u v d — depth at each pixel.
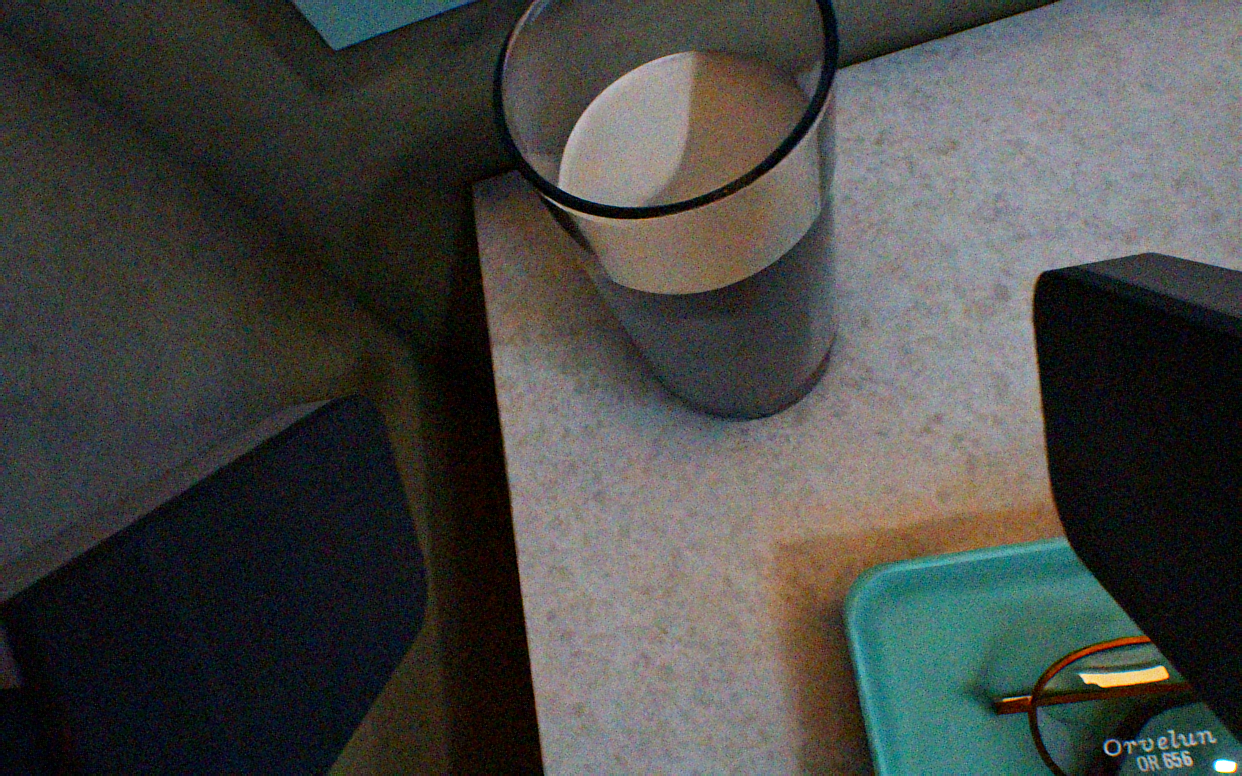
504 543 0.522
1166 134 0.263
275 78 0.267
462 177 0.334
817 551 0.250
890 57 0.298
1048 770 0.213
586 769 0.247
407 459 0.419
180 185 0.295
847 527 0.250
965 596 0.231
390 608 0.068
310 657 0.056
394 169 0.321
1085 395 0.054
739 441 0.267
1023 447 0.244
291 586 0.055
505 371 0.298
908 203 0.278
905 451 0.252
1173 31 0.273
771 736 0.237
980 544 0.239
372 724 0.328
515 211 0.320
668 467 0.271
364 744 0.320
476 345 0.489
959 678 0.226
